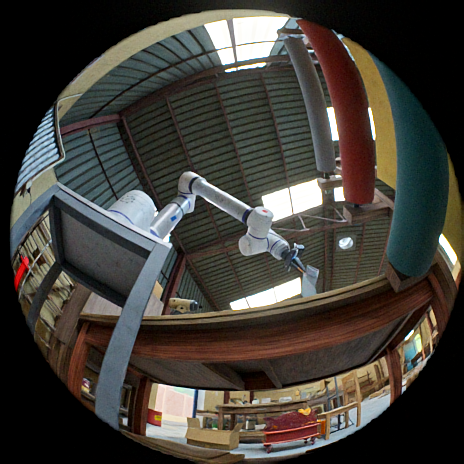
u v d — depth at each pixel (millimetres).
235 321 516
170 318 566
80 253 445
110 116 2878
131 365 680
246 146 4642
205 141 4362
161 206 4949
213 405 4657
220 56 2333
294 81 3792
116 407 128
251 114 4195
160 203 4922
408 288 409
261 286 7450
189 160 4402
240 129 4354
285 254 936
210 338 519
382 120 442
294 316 500
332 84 367
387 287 440
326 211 6153
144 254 387
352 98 355
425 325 4690
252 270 6899
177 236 5549
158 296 1518
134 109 3339
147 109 3593
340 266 7510
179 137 4058
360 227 6155
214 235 5813
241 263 6590
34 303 271
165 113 3774
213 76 3459
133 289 296
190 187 1075
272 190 5404
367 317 413
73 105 1338
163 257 388
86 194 2648
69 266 467
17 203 924
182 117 3921
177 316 567
